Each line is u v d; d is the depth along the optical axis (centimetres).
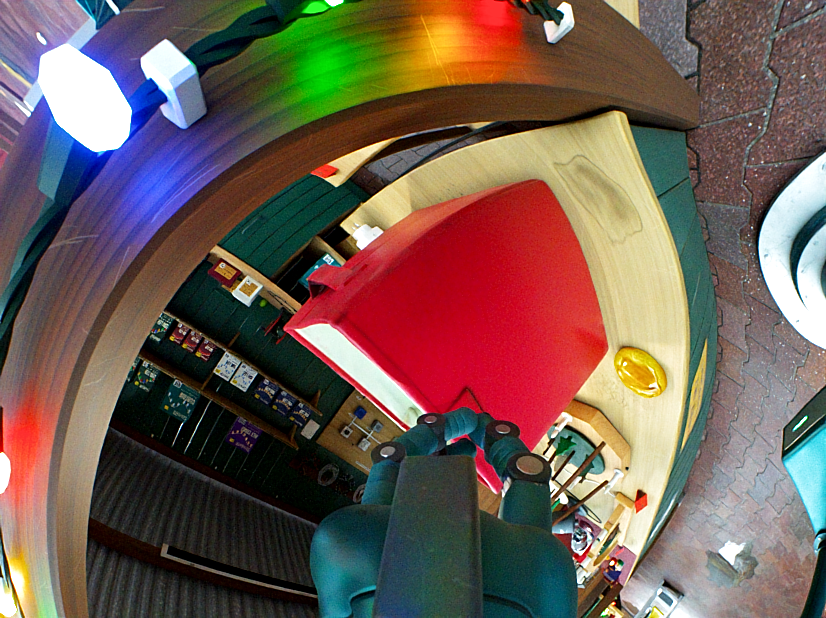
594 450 48.1
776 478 53.1
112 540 78.8
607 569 141.2
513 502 11.7
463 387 22.2
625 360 28.4
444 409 22.6
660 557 276.0
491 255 15.7
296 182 61.2
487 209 12.7
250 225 70.2
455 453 16.6
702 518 147.7
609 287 21.0
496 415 26.2
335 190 77.8
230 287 101.6
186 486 161.9
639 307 20.1
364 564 6.3
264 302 136.6
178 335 107.6
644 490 54.9
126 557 88.1
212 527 159.5
